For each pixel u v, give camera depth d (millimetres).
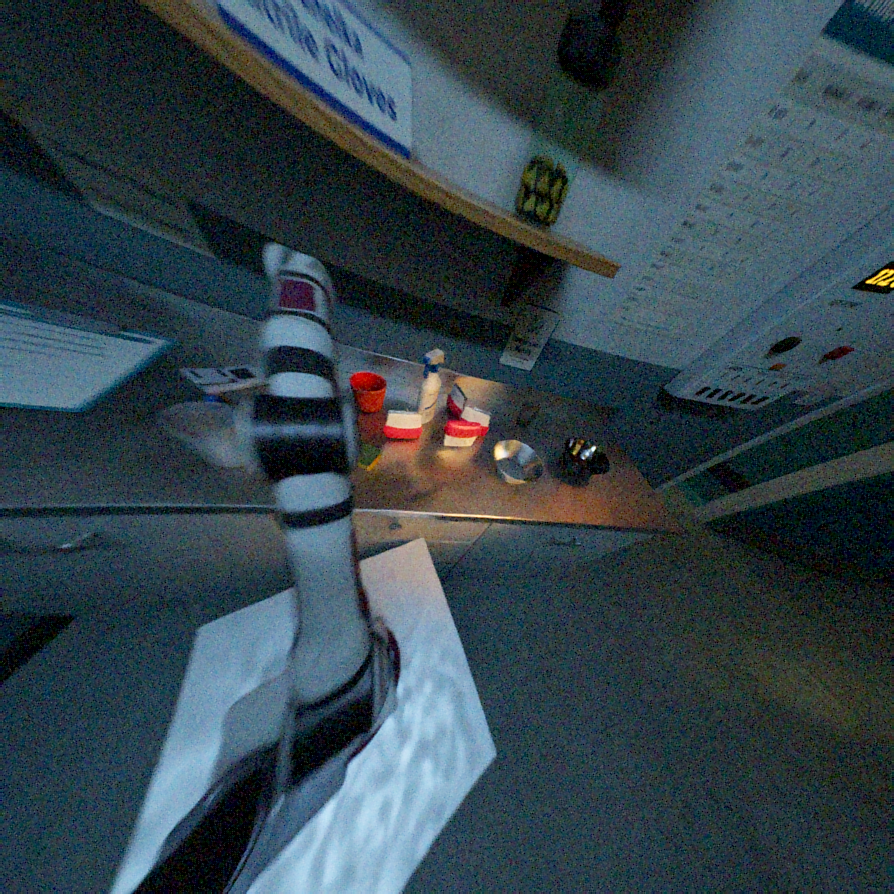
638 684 1322
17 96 541
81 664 940
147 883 205
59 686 915
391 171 400
